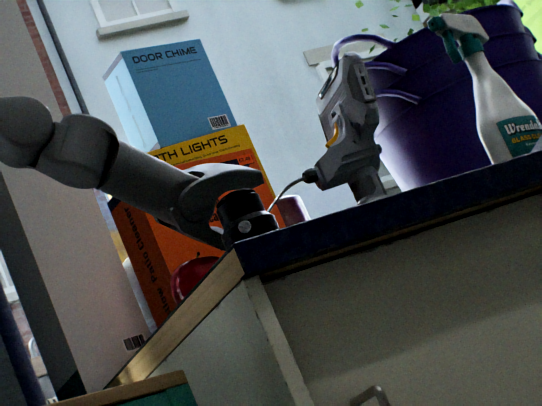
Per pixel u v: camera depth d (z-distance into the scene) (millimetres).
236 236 1577
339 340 1487
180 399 1468
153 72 2231
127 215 1934
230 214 1589
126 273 2157
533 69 2174
